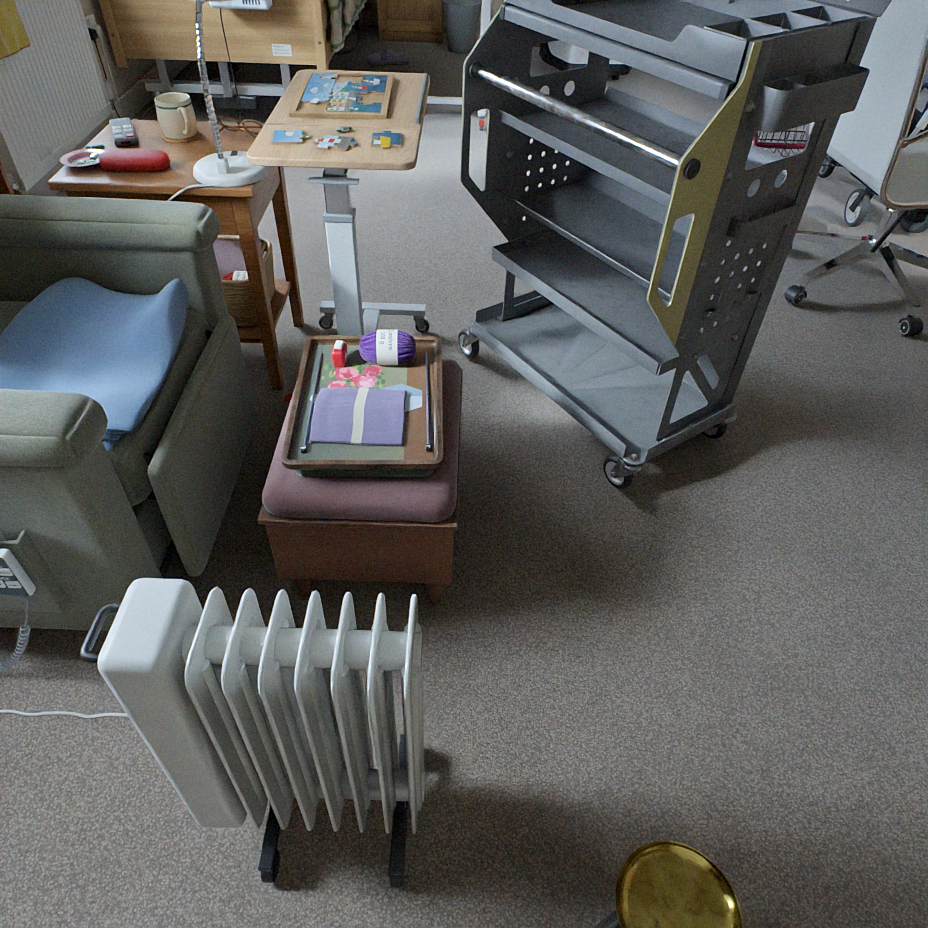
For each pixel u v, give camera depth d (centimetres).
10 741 133.2
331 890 116.8
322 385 147.1
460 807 126.8
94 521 115.1
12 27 253.8
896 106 199.2
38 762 130.5
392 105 173.2
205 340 157.7
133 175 168.5
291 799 114.2
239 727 88.0
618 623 155.2
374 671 82.0
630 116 177.7
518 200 189.8
